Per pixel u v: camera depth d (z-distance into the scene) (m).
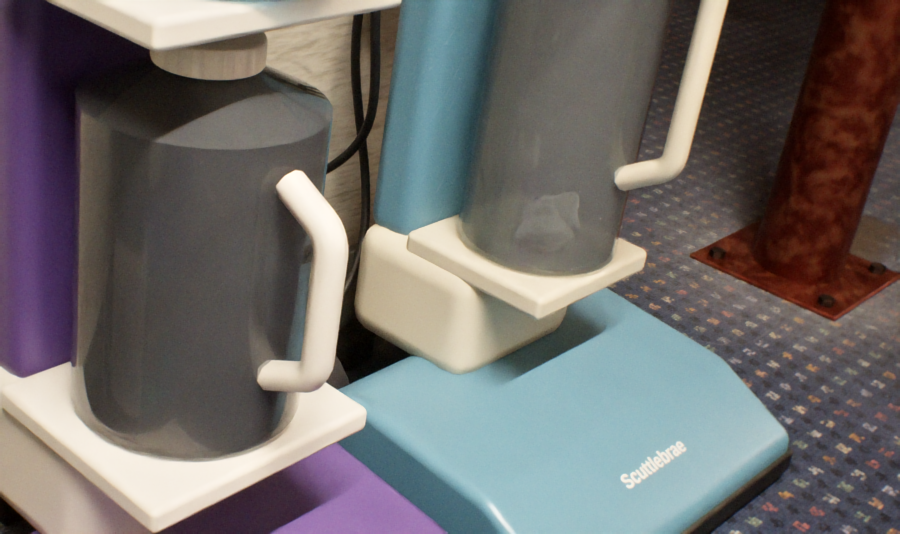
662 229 1.370
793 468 0.994
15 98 0.625
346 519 0.755
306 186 0.575
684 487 0.874
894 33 1.160
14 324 0.685
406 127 0.877
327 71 0.969
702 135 1.646
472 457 0.825
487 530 0.795
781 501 0.953
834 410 1.077
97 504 0.673
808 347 1.170
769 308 1.232
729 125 1.691
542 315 0.833
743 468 0.914
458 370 0.898
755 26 2.150
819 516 0.942
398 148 0.888
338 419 0.686
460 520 0.810
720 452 0.912
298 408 0.691
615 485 0.847
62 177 0.656
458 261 0.869
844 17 1.174
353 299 1.092
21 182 0.645
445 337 0.890
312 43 0.945
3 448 0.707
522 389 0.900
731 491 0.904
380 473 0.853
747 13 2.221
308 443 0.669
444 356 0.896
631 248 0.908
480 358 0.900
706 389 0.950
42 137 0.637
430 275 0.886
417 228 0.908
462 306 0.874
